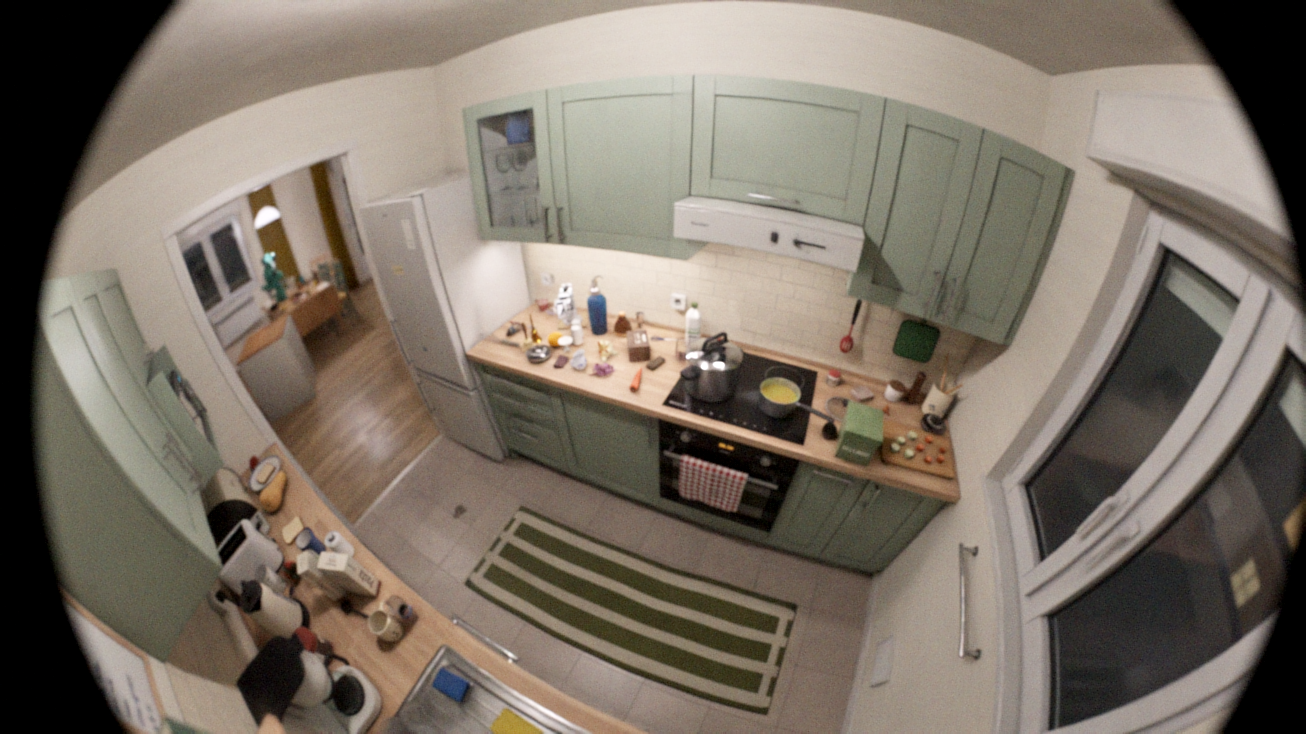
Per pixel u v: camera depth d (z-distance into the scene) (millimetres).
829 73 996
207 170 564
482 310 1906
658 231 1372
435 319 1707
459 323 1777
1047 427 812
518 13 913
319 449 2402
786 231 1051
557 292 2168
